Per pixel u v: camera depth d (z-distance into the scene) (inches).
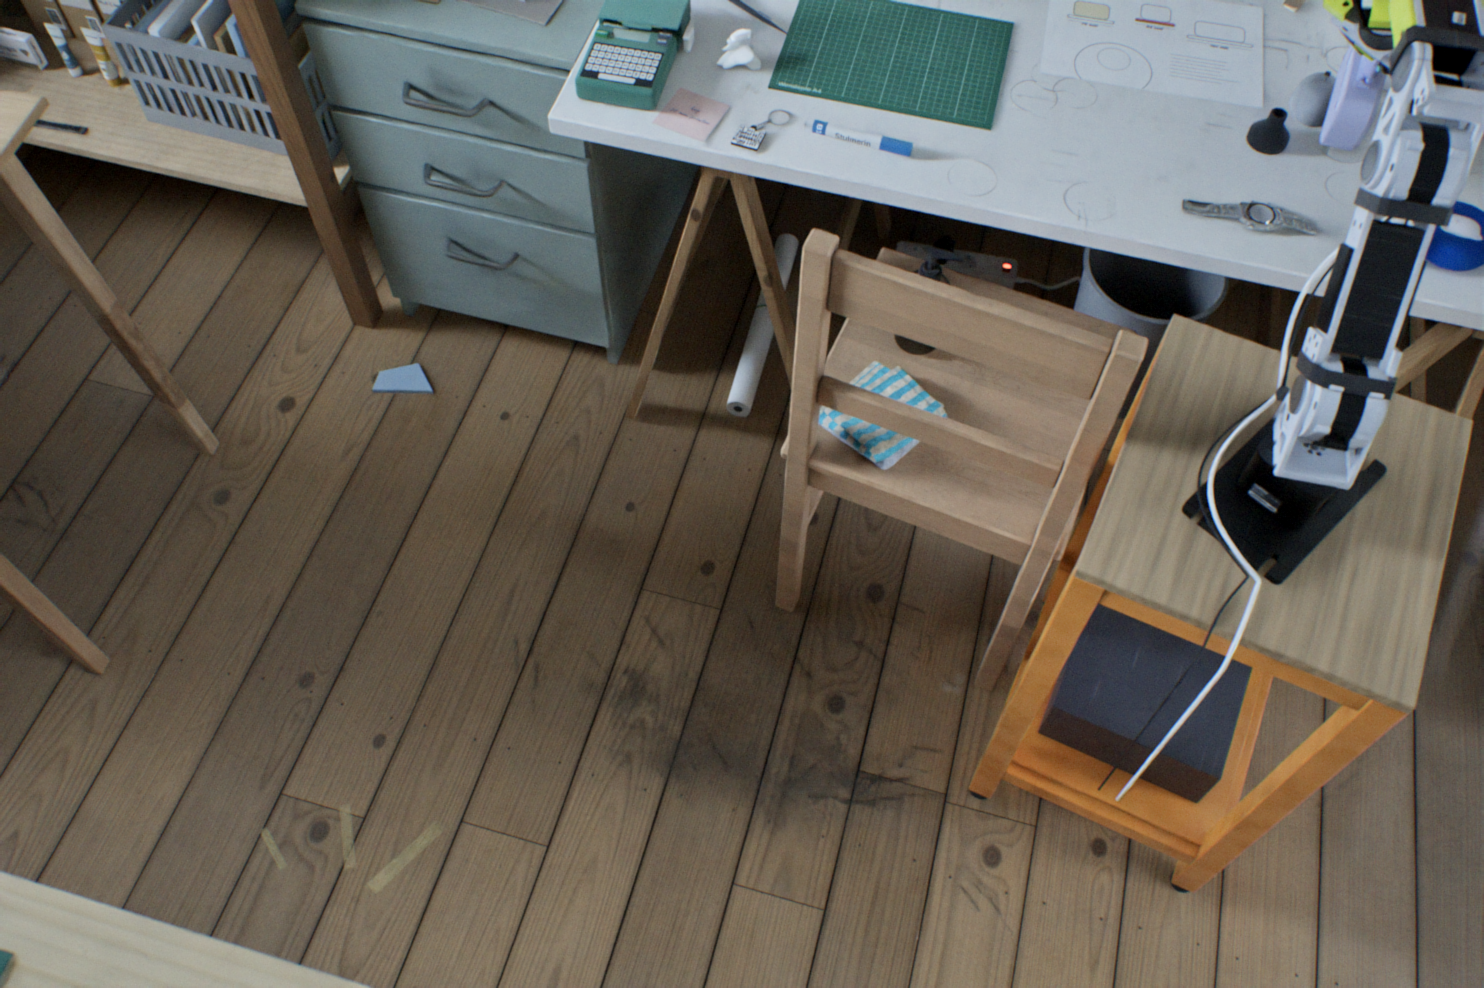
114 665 79.00
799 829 74.00
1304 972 70.04
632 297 92.15
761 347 91.23
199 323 93.78
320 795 74.73
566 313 87.48
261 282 96.01
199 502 85.47
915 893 72.10
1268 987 69.59
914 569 83.43
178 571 82.62
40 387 90.44
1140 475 54.26
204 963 36.63
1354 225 47.74
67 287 95.47
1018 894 72.15
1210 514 52.78
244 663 79.19
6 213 99.45
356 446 88.09
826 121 64.04
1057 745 70.76
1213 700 68.06
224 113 87.28
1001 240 99.38
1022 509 65.21
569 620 81.10
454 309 90.78
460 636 80.39
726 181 98.51
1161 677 68.75
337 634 80.35
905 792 75.28
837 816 74.45
